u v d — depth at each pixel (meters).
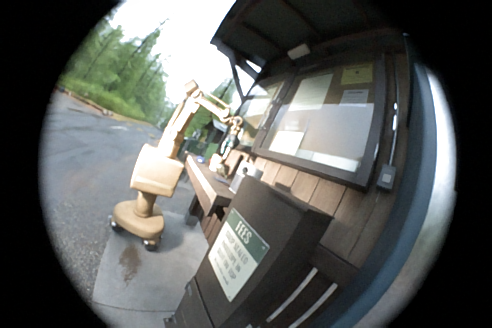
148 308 0.416
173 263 0.883
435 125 0.088
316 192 0.567
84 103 4.776
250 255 0.257
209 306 0.274
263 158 0.933
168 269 0.797
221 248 0.338
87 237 0.512
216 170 0.883
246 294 0.220
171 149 0.908
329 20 0.633
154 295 0.525
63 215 0.427
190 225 1.576
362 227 0.364
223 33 1.121
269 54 1.432
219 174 0.872
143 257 0.754
